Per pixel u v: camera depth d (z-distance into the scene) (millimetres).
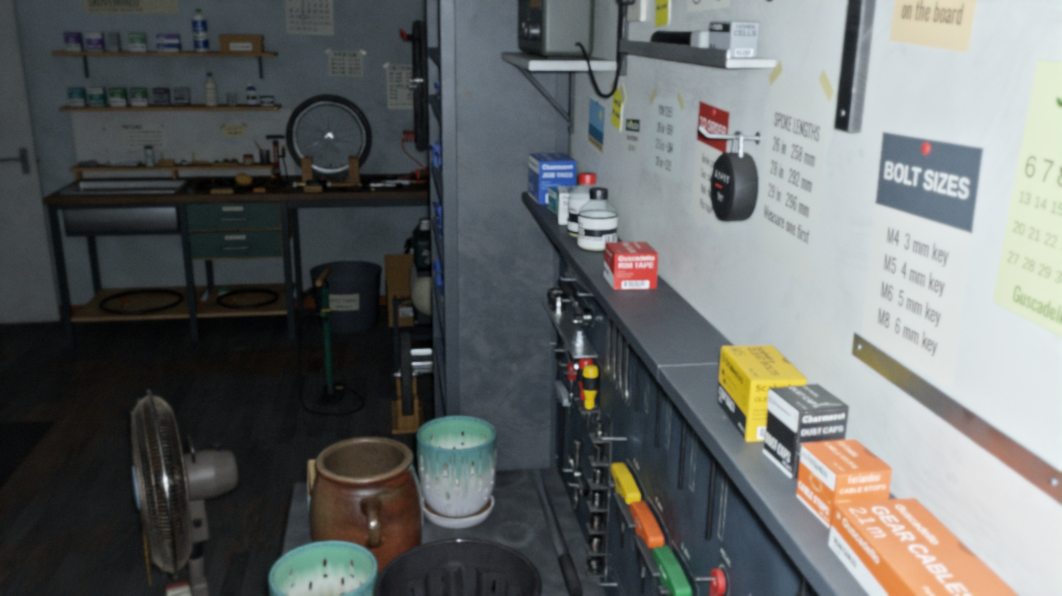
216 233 5161
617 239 1519
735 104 1001
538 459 2119
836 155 779
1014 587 571
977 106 591
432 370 4807
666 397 1231
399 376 4285
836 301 788
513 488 2029
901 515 613
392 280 5555
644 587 1375
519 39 1758
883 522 604
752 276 970
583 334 1685
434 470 1823
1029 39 541
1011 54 557
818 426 720
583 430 1787
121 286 5797
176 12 5383
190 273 5212
